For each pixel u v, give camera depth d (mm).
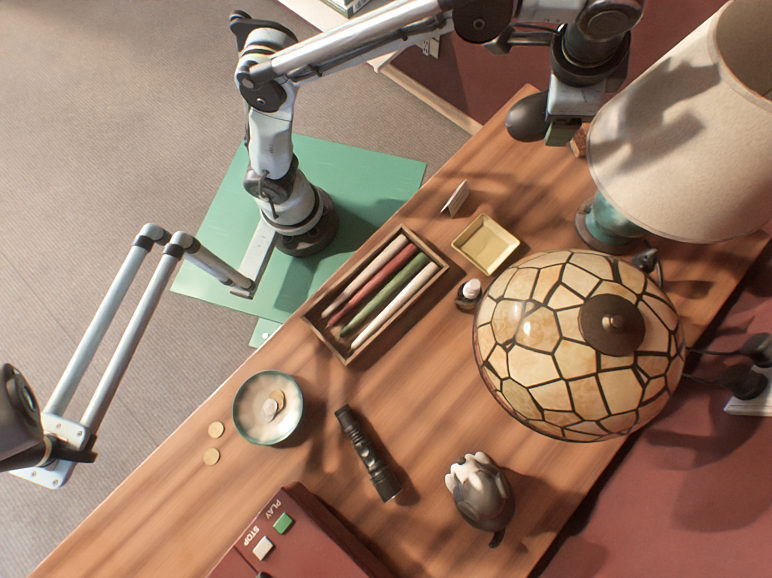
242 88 431
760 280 660
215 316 1480
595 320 343
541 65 1197
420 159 1651
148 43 1927
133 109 1804
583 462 595
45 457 382
